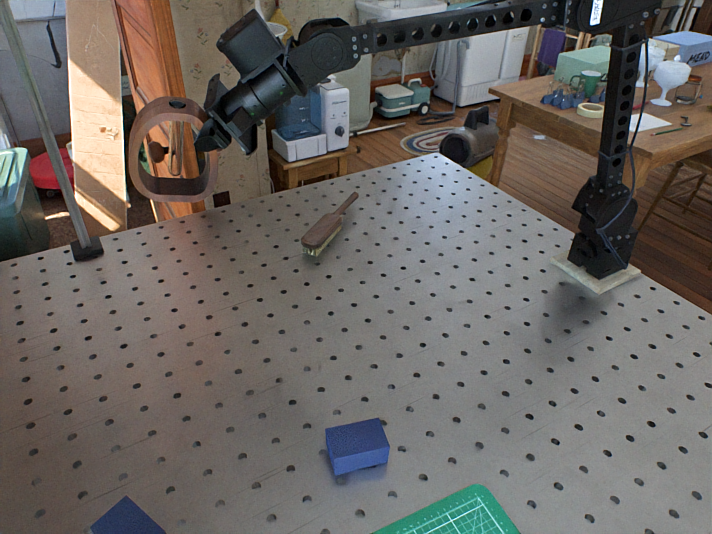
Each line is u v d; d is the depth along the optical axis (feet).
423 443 2.481
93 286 3.399
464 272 3.584
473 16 2.380
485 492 2.276
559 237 3.962
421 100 13.122
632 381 2.814
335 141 7.744
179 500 2.234
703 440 2.519
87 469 2.344
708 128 6.337
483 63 13.348
